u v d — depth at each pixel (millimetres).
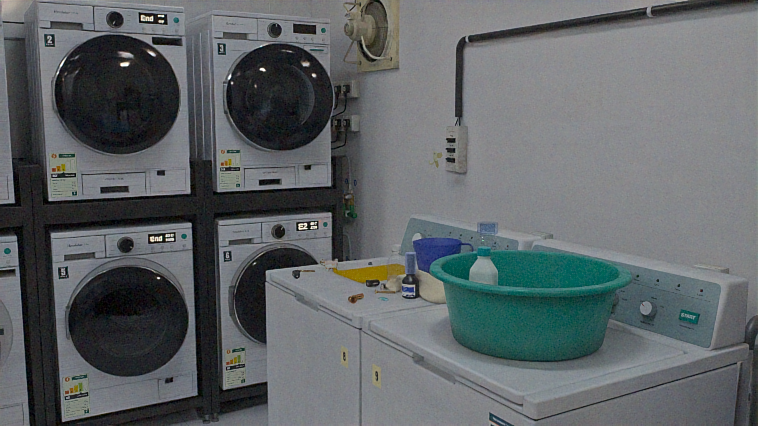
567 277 1887
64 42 2957
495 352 1605
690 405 1619
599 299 1578
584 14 2436
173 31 3172
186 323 3153
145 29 3107
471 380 1536
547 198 2648
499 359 1605
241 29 3328
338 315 2068
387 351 1836
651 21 2208
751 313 1991
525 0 2678
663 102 2190
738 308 1692
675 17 2135
